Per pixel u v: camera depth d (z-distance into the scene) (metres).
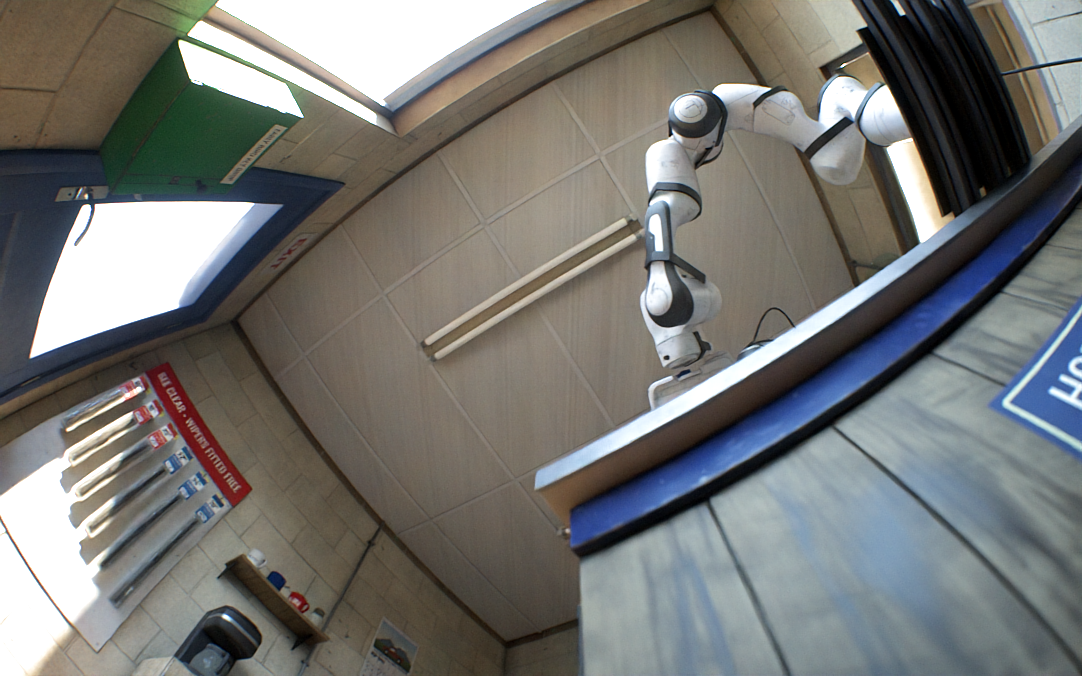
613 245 1.864
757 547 0.286
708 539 0.324
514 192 1.882
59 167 0.332
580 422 2.193
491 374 2.123
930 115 0.370
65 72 0.212
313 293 2.006
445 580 2.523
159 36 0.335
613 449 0.438
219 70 0.475
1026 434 0.184
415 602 2.194
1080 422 0.145
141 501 1.032
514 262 1.972
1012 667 0.086
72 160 0.353
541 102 1.763
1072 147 0.306
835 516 0.264
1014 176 0.358
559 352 2.091
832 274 1.969
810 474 0.317
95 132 0.370
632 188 1.874
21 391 0.577
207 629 0.889
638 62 1.701
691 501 0.375
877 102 0.521
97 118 0.351
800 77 1.396
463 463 2.265
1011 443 0.191
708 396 0.423
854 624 0.183
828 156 0.700
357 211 1.896
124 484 0.988
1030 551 0.127
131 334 1.108
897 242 1.437
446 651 2.130
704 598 0.272
